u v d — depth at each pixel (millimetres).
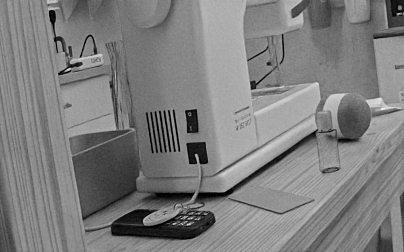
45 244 576
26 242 556
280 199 715
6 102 543
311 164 857
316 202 683
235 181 785
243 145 817
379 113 1118
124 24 802
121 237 700
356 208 830
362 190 857
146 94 804
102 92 2600
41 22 583
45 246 576
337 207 715
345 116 925
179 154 791
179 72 766
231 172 780
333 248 747
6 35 545
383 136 935
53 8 2871
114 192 864
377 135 951
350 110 922
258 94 1095
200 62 747
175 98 777
